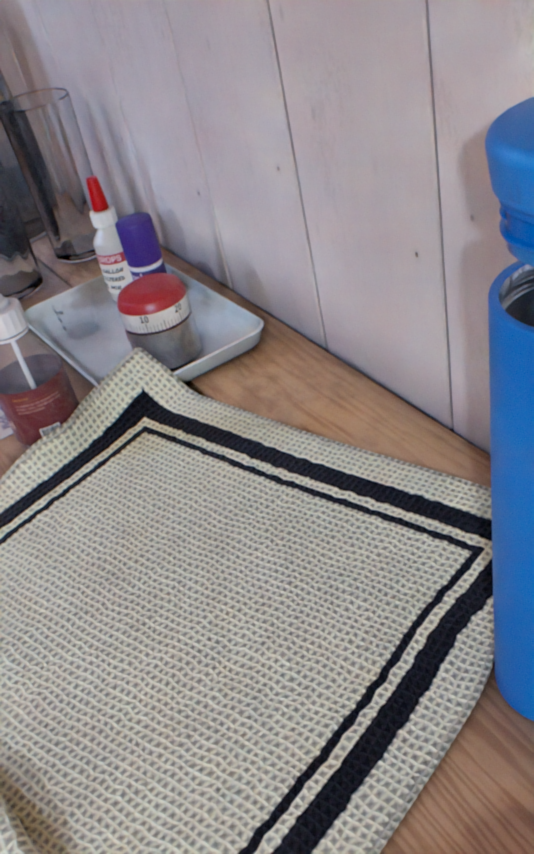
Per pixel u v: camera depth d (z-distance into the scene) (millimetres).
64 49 879
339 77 516
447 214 495
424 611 472
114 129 872
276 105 590
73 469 620
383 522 532
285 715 433
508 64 401
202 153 727
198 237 826
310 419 633
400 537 520
